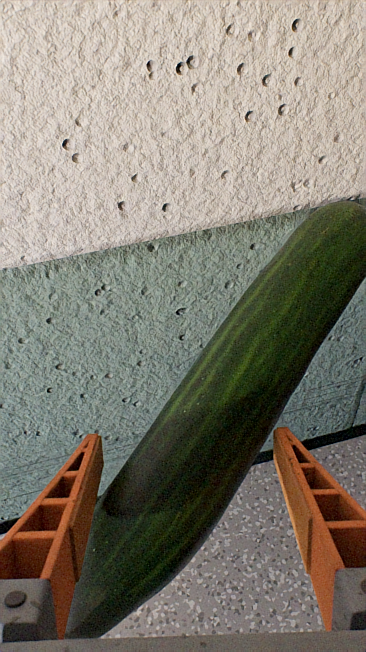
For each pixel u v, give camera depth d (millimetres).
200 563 350
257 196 257
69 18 186
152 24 194
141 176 234
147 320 293
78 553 148
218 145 234
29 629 110
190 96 216
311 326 202
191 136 228
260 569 346
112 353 303
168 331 303
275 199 261
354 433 446
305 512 145
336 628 121
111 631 324
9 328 272
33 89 198
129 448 371
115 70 202
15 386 301
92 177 228
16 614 112
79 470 168
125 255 262
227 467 182
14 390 303
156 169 234
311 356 204
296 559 349
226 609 330
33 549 137
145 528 170
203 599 335
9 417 317
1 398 304
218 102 221
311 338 202
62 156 218
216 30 201
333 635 101
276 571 345
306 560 146
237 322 198
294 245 212
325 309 206
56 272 257
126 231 251
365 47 221
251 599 333
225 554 354
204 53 206
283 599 333
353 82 230
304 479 158
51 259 254
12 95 198
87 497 163
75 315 277
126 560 166
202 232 266
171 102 215
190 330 307
